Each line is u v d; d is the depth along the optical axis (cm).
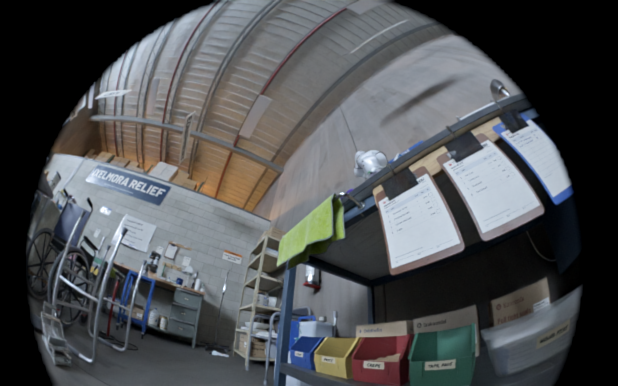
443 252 23.8
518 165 15.7
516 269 40.0
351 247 81.3
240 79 258.5
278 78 270.2
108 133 210.3
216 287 311.7
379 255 85.9
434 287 85.4
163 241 266.3
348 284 150.4
